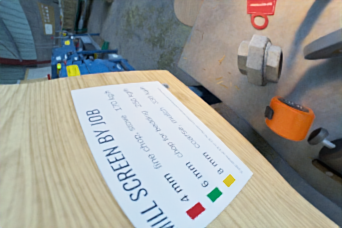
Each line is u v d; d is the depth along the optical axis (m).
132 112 0.184
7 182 0.075
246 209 0.122
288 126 0.144
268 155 0.975
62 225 0.069
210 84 0.302
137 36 1.937
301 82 0.168
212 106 1.299
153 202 0.108
